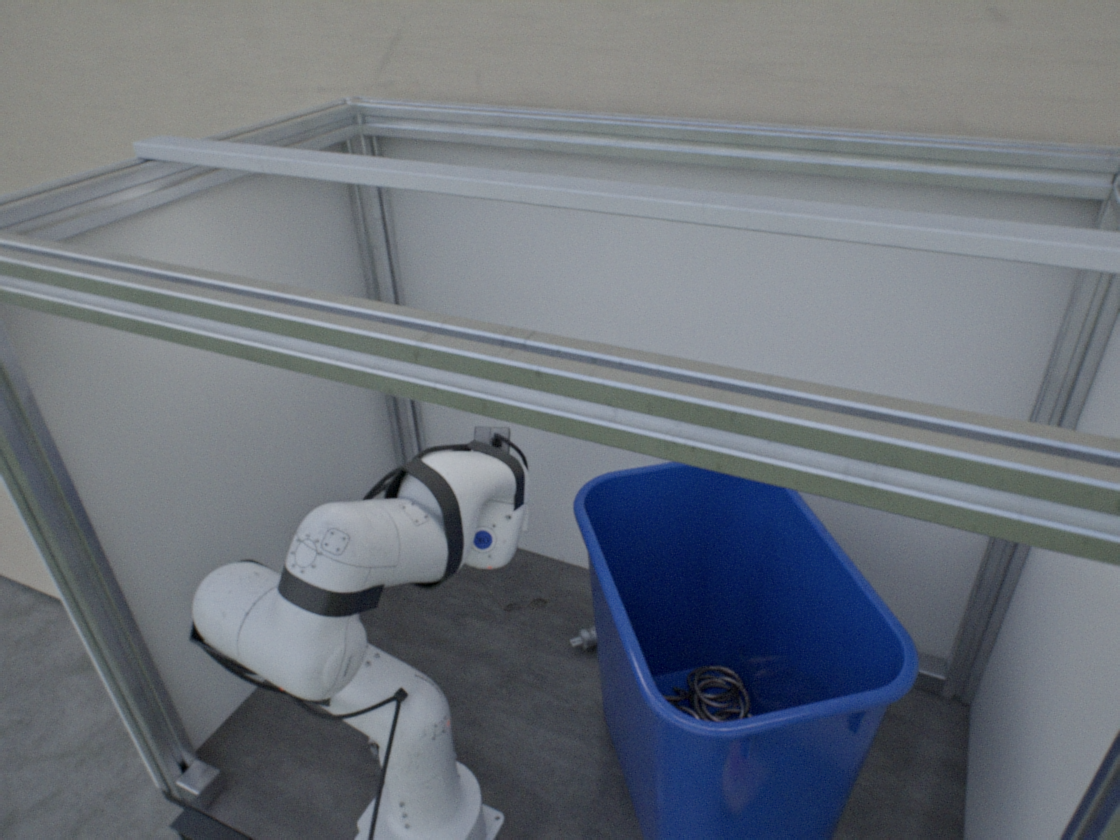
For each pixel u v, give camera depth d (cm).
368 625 126.1
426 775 83.2
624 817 98.0
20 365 71.7
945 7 82.3
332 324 46.3
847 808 98.2
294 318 47.3
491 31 103.7
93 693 228.3
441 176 67.1
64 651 242.0
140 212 83.7
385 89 114.6
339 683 65.4
